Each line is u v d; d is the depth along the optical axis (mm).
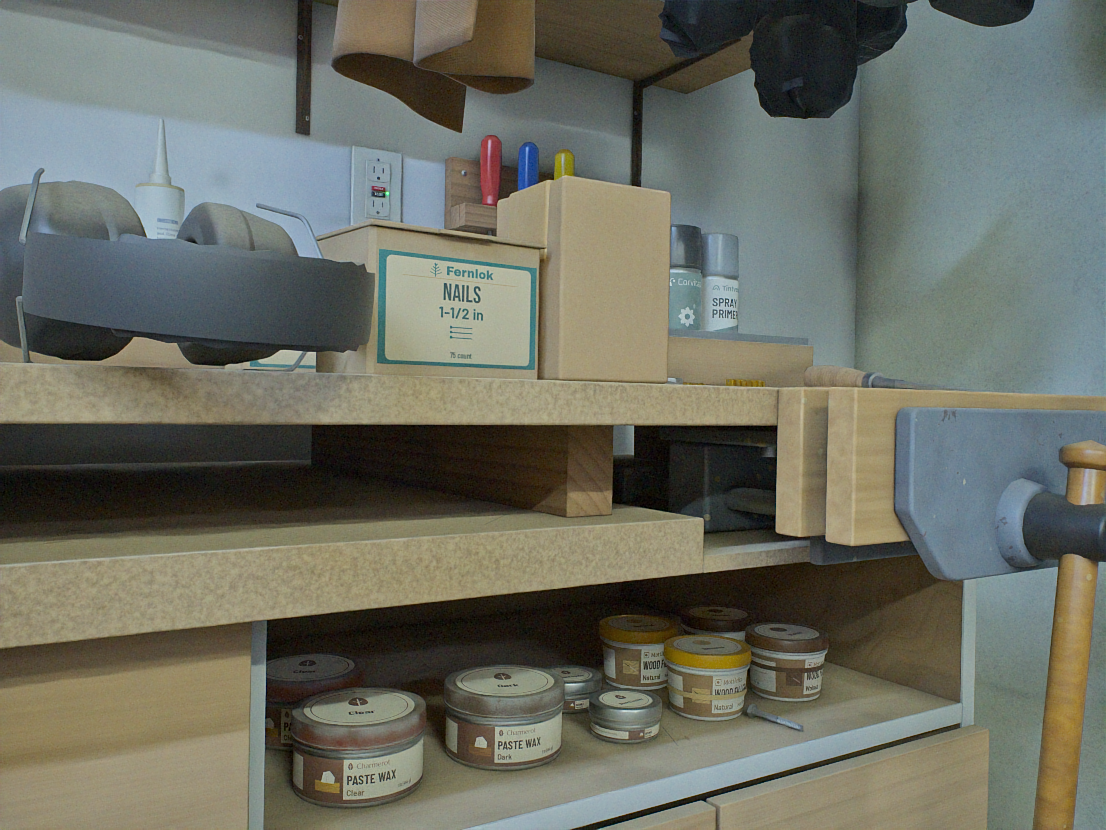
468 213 1262
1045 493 619
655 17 1238
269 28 1180
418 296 505
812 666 940
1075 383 1426
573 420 533
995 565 619
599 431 653
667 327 589
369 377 467
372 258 490
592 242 558
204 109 1139
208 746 536
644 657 965
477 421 500
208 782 536
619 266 567
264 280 364
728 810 752
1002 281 1527
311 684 784
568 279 551
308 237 1210
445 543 546
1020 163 1503
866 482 570
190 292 353
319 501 712
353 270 399
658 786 737
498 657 1083
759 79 1001
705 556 654
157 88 1111
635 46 1340
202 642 533
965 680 949
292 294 372
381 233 491
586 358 558
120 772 511
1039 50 1479
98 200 427
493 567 564
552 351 559
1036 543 605
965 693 949
